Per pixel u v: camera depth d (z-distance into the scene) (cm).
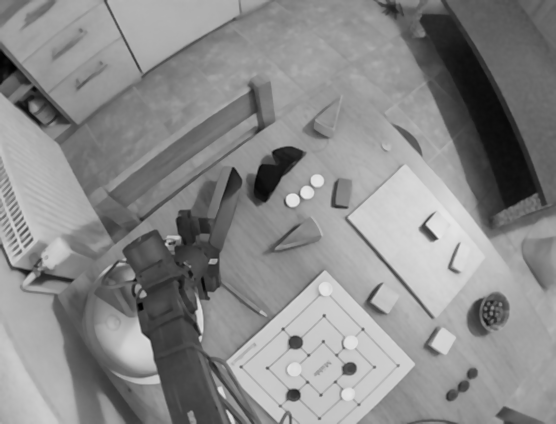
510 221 131.9
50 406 48.7
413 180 74.8
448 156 156.9
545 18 155.6
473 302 69.4
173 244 68.9
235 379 40.8
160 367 36.4
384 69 168.5
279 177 71.0
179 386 34.2
